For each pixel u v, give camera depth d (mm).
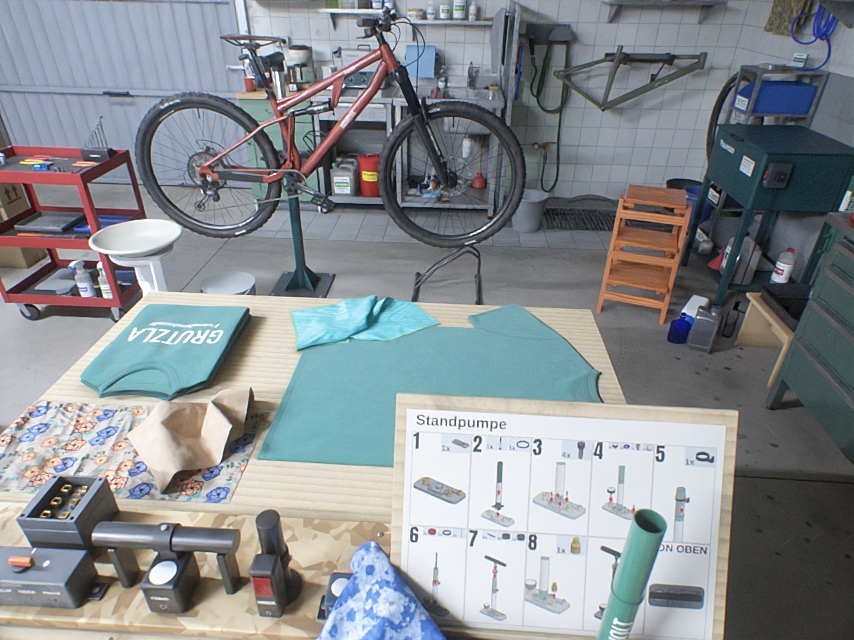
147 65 4572
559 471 751
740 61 4189
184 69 4564
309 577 824
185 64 4548
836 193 2890
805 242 3318
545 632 765
